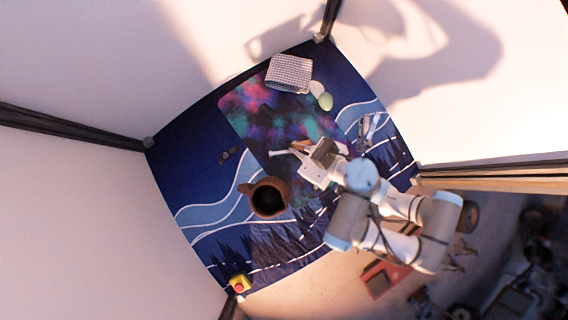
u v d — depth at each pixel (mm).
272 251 646
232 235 652
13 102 136
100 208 332
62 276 155
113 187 416
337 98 691
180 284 451
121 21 217
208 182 668
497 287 1280
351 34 573
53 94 206
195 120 687
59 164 248
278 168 668
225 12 372
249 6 392
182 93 586
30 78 143
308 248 647
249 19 443
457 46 253
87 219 275
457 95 330
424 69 391
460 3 182
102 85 307
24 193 146
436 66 345
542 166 153
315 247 647
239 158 674
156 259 432
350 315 1339
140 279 329
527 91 151
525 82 148
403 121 620
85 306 162
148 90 453
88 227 268
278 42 632
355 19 497
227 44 500
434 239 244
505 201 1397
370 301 1350
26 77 135
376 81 634
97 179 363
